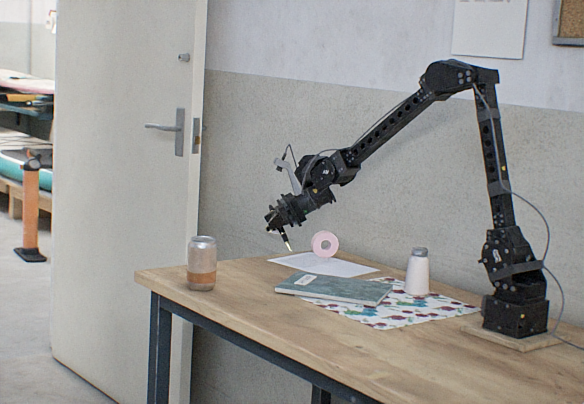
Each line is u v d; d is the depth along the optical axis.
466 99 2.248
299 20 2.726
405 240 2.432
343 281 2.229
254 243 2.956
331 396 2.698
